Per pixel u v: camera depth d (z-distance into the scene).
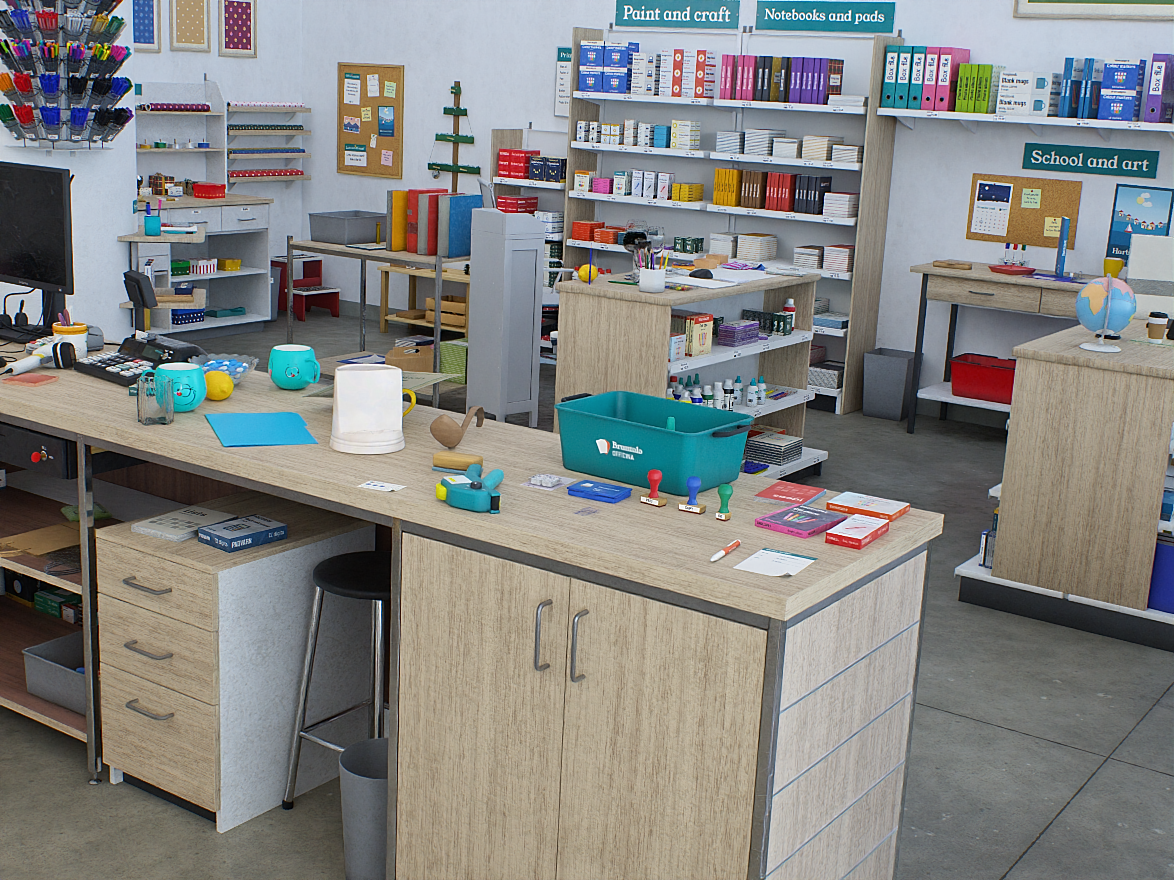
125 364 3.973
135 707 3.580
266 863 3.443
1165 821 3.859
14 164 4.334
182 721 3.547
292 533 3.659
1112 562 5.122
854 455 7.583
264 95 10.692
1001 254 8.214
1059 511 5.198
